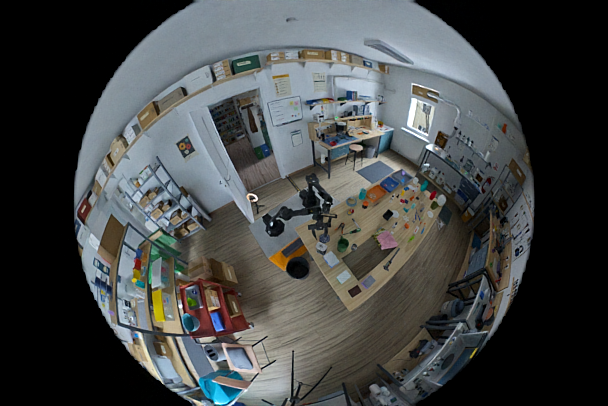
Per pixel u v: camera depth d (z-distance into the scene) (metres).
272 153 3.968
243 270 1.751
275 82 1.559
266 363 0.785
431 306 0.909
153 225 2.634
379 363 0.598
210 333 0.566
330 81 1.886
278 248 1.219
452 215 1.735
